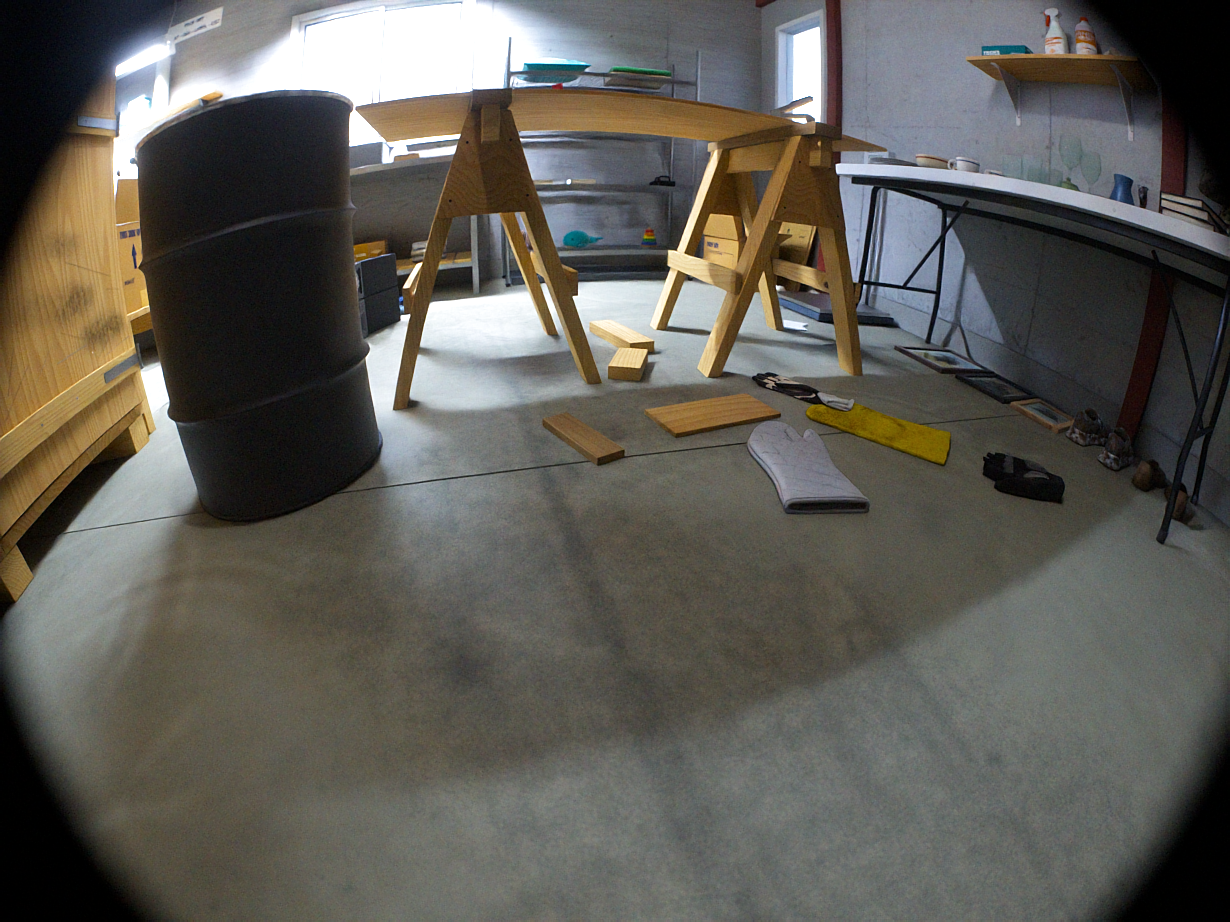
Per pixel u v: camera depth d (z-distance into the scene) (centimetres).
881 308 244.5
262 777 36.4
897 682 51.7
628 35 253.0
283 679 48.4
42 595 46.3
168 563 62.5
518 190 103.0
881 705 49.1
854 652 56.5
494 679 53.0
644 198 320.1
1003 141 136.4
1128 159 83.5
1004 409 137.9
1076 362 135.6
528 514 81.7
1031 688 47.1
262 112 47.7
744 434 110.0
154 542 66.6
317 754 40.8
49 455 57.3
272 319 65.1
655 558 72.9
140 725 35.6
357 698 48.2
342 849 32.2
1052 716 42.4
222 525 73.7
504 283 298.2
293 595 61.1
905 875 30.8
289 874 28.1
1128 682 42.8
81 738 29.4
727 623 61.7
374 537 74.4
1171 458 97.5
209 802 31.3
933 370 168.6
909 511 84.1
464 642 57.5
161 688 41.5
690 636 59.8
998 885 26.6
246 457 70.8
